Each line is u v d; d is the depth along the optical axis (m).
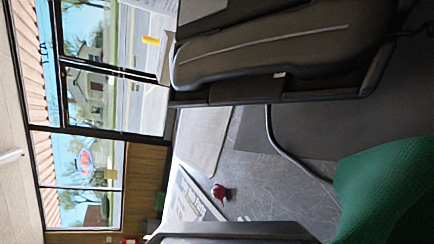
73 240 4.278
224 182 0.352
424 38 0.128
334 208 0.179
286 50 0.144
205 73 0.187
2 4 2.381
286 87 0.171
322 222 0.189
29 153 3.251
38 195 3.661
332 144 0.179
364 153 0.147
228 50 0.168
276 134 0.240
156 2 0.412
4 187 2.522
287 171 0.227
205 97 0.226
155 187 4.062
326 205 0.186
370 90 0.133
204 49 0.183
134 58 3.002
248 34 0.156
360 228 0.116
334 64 0.135
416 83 0.130
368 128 0.154
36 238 3.669
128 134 3.513
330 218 0.182
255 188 0.277
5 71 2.486
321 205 0.190
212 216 0.381
